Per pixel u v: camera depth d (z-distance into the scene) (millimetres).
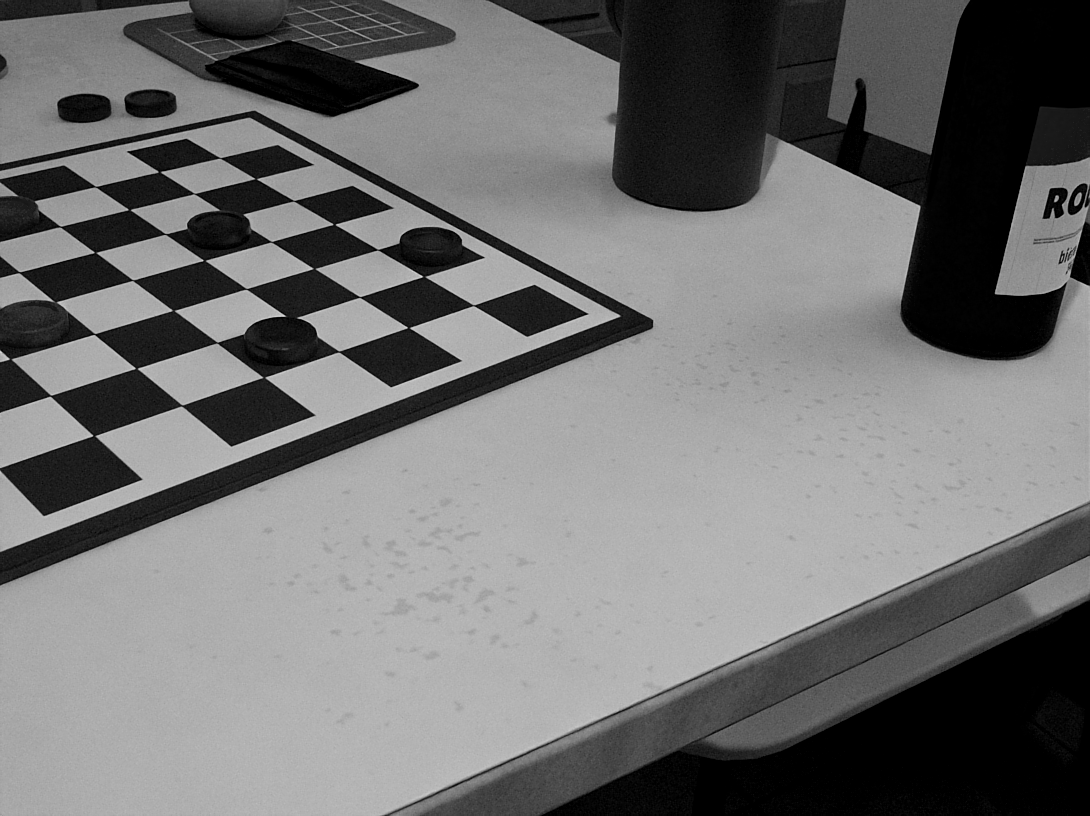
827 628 416
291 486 458
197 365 513
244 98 778
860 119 1099
